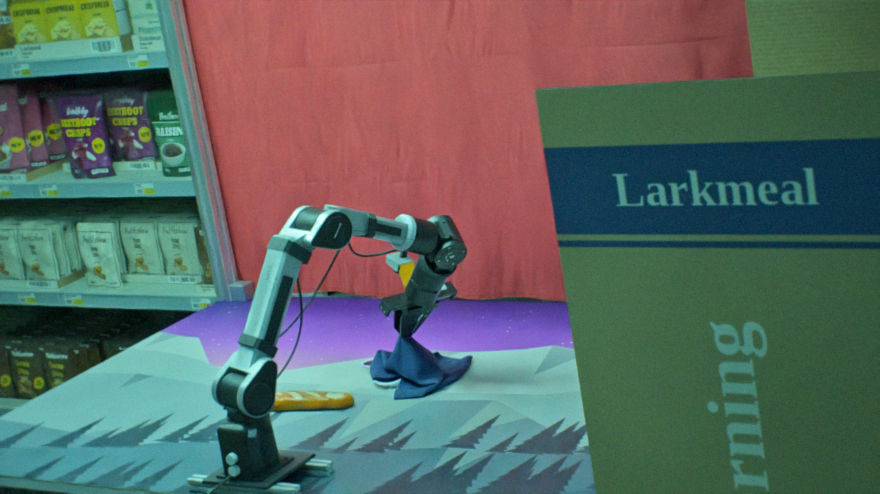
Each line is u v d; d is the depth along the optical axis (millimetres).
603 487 1976
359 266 3579
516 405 2825
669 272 1843
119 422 3080
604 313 1903
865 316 1735
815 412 1798
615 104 1817
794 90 1703
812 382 1789
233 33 3574
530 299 3572
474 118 3330
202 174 3659
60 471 2888
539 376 2941
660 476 1928
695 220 1807
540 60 3207
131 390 3246
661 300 1859
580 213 1881
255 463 2631
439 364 3012
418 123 3403
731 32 3000
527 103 3242
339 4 3399
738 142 1753
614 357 1914
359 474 2652
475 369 3031
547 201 3283
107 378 3344
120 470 2845
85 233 4367
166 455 2876
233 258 3734
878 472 1779
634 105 1805
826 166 1709
